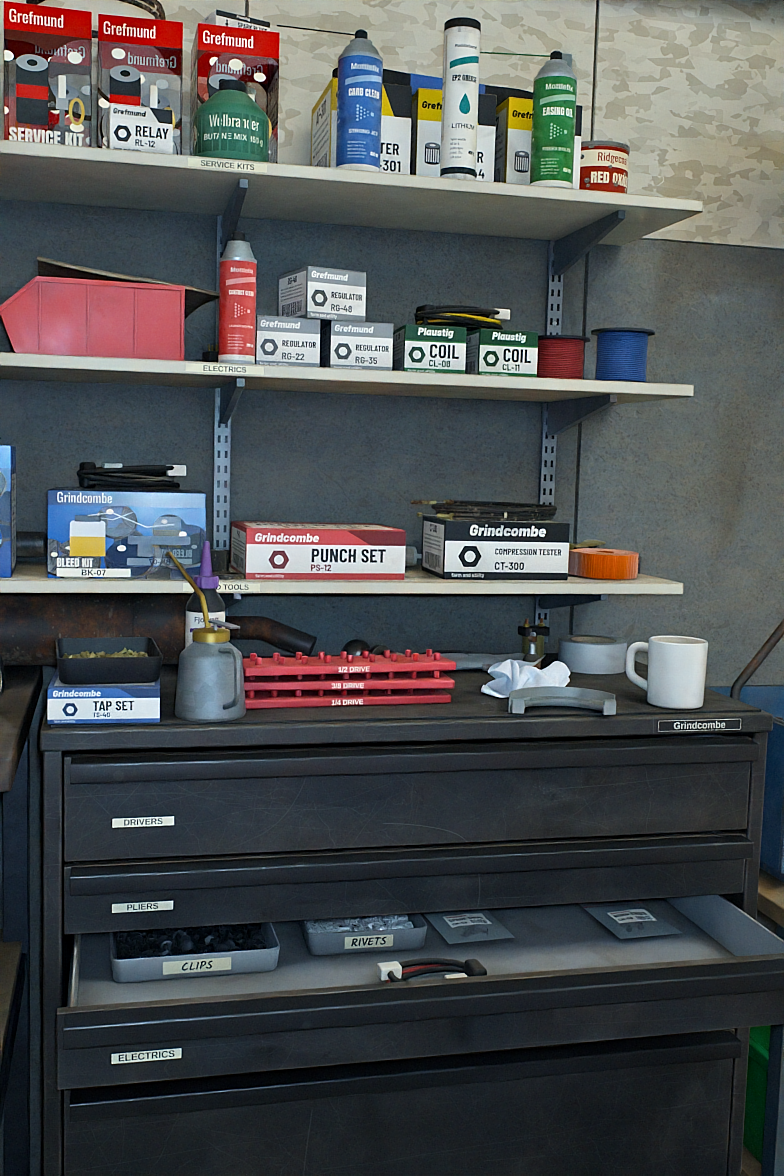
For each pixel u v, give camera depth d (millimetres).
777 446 2219
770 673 2264
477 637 2122
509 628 2134
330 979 1549
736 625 2237
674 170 2118
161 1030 1262
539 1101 1635
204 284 1951
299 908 1527
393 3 1975
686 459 2180
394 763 1501
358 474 2042
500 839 1582
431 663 1639
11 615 1801
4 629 1795
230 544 2004
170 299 1656
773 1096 1790
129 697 1459
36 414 1911
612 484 2151
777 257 2180
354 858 1517
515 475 2107
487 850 1563
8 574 1656
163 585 1678
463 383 1749
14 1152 1965
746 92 2134
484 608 2119
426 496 2074
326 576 1756
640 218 1867
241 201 1727
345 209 1861
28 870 1932
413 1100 1591
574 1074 1643
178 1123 1519
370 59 1693
